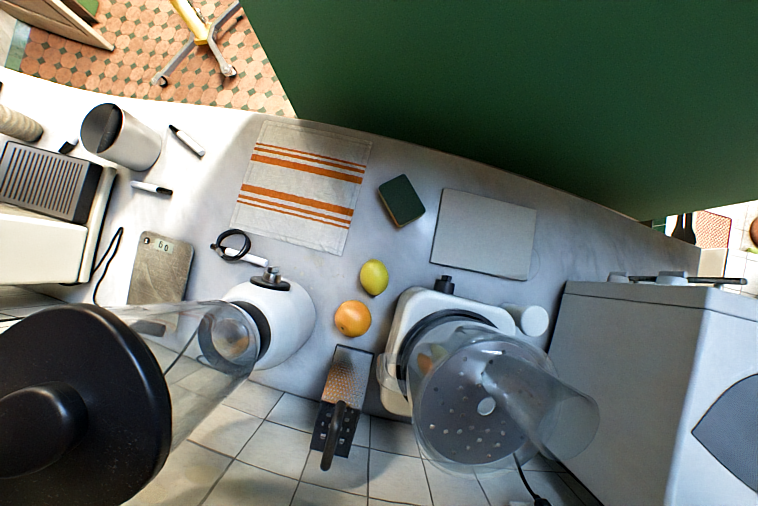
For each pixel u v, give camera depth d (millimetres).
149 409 111
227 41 1438
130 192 485
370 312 478
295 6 302
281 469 279
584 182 565
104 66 1430
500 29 272
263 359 326
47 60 1430
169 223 482
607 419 287
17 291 456
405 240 483
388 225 484
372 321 477
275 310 340
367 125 611
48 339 111
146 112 493
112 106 392
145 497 185
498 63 328
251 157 488
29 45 1433
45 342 111
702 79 245
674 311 243
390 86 449
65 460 107
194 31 1282
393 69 402
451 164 490
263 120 492
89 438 107
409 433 437
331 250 480
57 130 491
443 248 472
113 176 468
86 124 386
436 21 288
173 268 461
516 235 474
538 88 348
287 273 480
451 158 490
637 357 274
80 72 1428
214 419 328
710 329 210
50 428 96
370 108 536
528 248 473
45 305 435
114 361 111
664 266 485
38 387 100
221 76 1426
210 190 486
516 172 637
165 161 488
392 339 398
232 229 464
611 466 258
